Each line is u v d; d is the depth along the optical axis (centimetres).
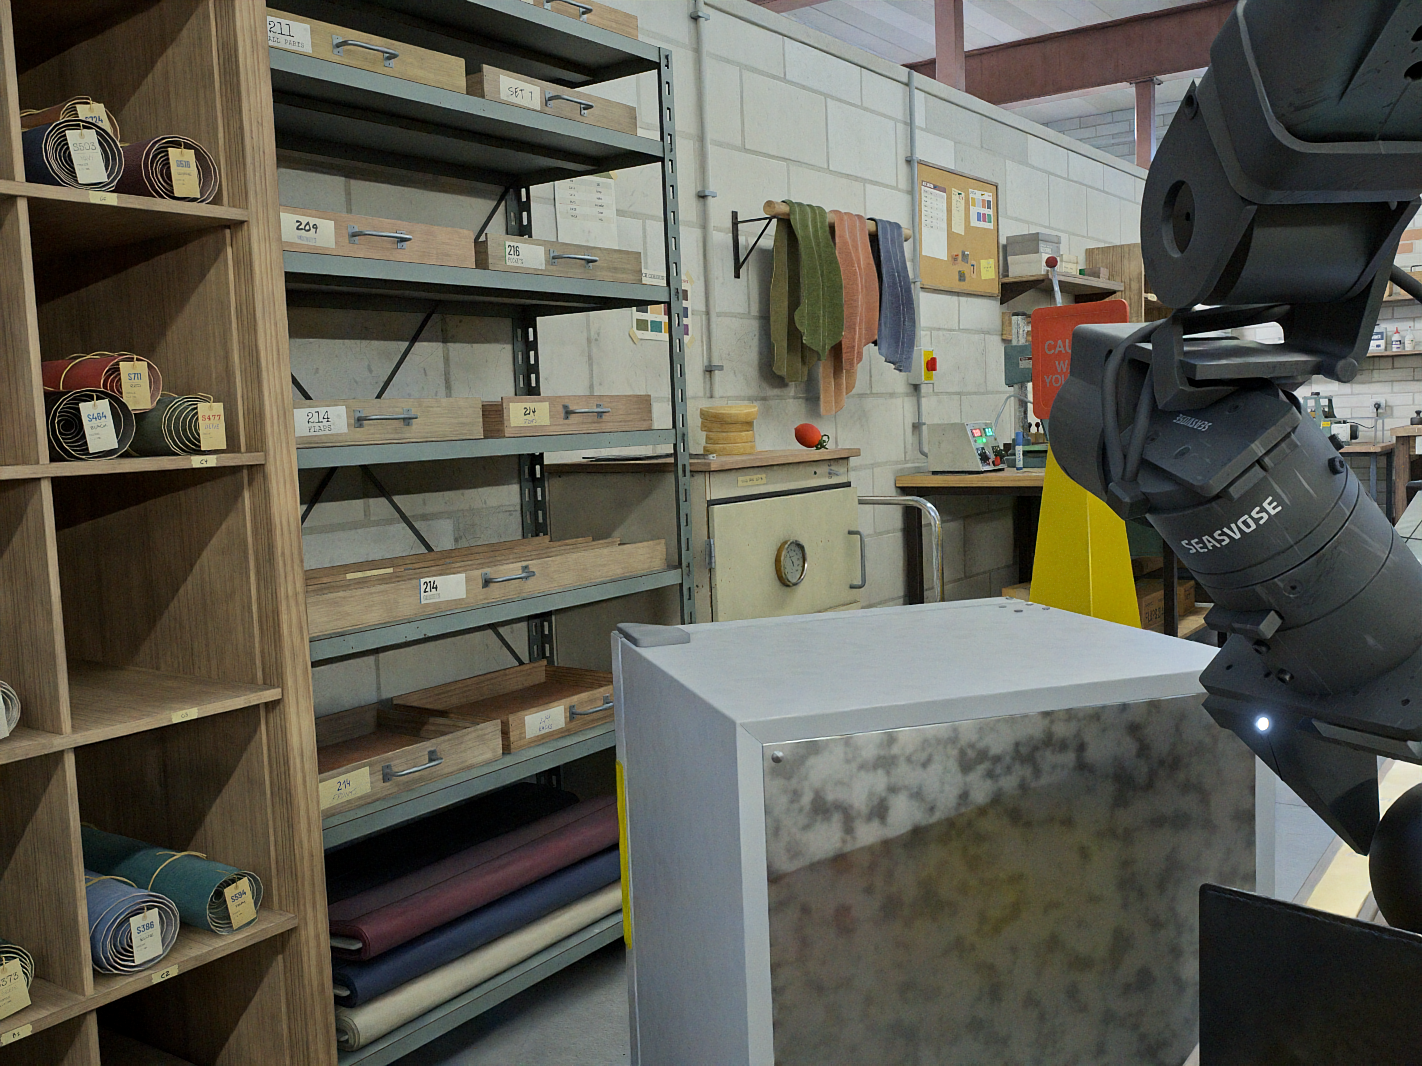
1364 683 43.6
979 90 704.4
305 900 167.4
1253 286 40.3
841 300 355.9
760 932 97.3
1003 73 695.7
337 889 220.8
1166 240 42.5
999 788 102.4
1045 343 294.4
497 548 264.8
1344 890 57.7
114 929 148.9
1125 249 557.6
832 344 357.1
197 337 166.8
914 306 395.6
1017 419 459.3
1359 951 36.5
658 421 322.8
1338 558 41.8
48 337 188.1
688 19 330.2
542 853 232.5
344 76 189.9
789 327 356.4
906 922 100.8
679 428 257.3
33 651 144.3
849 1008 99.9
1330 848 63.2
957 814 101.5
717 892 103.4
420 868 229.7
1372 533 42.3
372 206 249.0
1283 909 38.1
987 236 480.0
